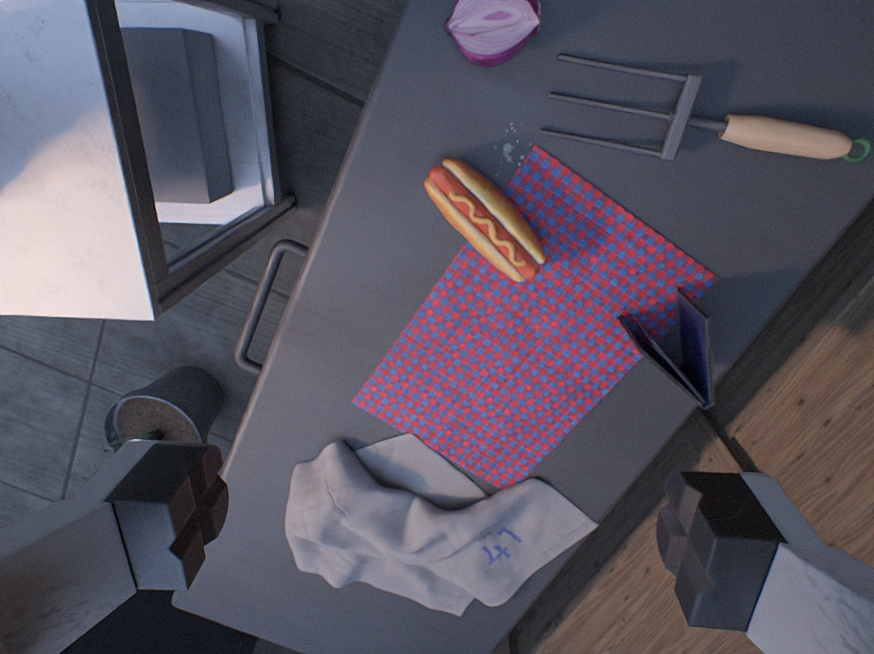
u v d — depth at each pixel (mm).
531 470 730
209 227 1206
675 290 612
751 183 562
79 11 508
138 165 598
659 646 731
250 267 1239
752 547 75
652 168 562
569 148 560
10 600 70
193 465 88
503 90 541
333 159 1127
